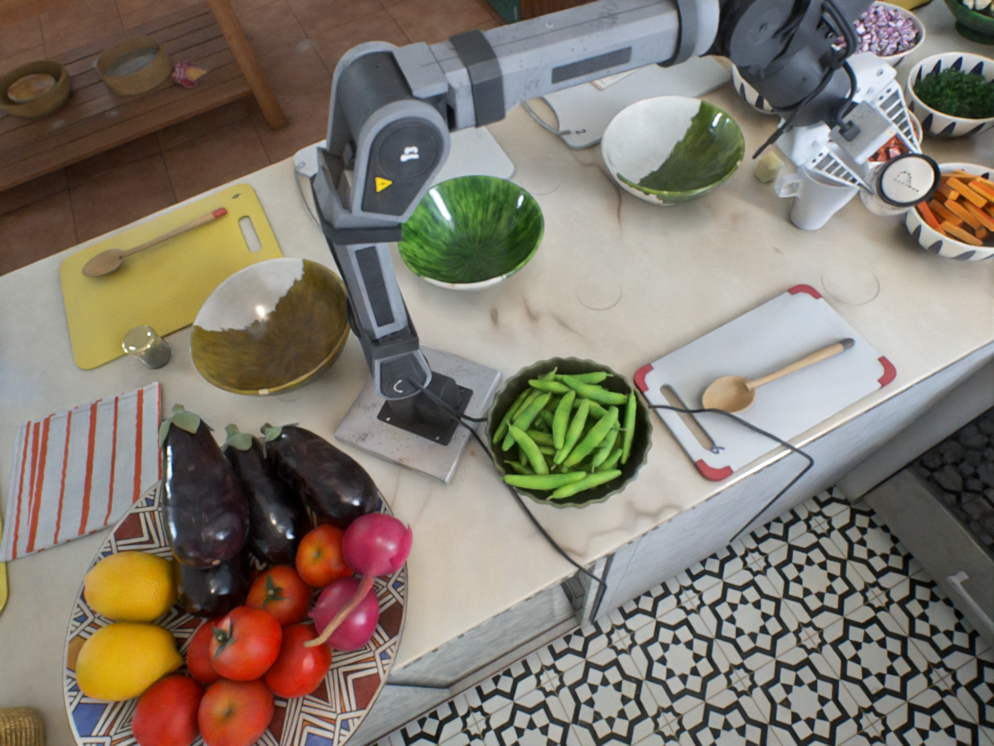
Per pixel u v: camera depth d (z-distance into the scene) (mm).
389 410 747
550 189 931
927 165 601
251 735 547
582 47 401
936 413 1173
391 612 608
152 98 2415
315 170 994
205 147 2545
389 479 726
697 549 1250
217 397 807
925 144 898
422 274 768
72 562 715
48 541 726
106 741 579
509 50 394
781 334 757
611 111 991
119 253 925
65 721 631
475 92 393
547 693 1431
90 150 2293
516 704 1427
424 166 406
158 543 683
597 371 634
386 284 516
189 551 554
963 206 755
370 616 576
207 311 778
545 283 844
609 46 405
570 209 907
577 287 835
